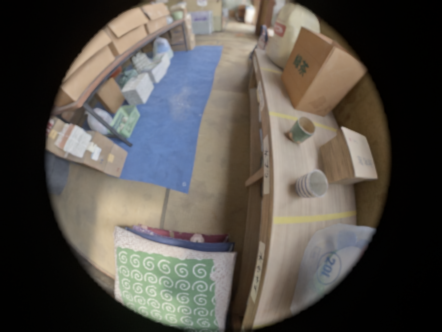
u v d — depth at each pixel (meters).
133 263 0.321
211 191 0.729
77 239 0.517
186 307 0.259
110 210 0.654
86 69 0.318
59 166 0.632
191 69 1.245
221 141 0.859
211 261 0.358
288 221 0.261
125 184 0.734
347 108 0.332
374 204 0.189
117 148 0.703
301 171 0.312
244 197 0.714
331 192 0.283
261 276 0.225
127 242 0.360
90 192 0.691
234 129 0.899
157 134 0.882
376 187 0.195
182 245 0.447
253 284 0.247
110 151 0.646
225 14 3.485
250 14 2.279
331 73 0.222
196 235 0.591
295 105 0.391
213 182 0.750
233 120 0.931
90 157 0.482
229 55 1.419
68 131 0.364
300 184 0.256
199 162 0.800
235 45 1.621
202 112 0.961
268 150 0.371
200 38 1.823
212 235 0.597
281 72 0.515
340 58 0.170
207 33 1.908
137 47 0.565
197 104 0.997
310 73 0.274
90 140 0.487
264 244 0.272
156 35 0.727
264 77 0.482
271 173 0.326
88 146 0.472
